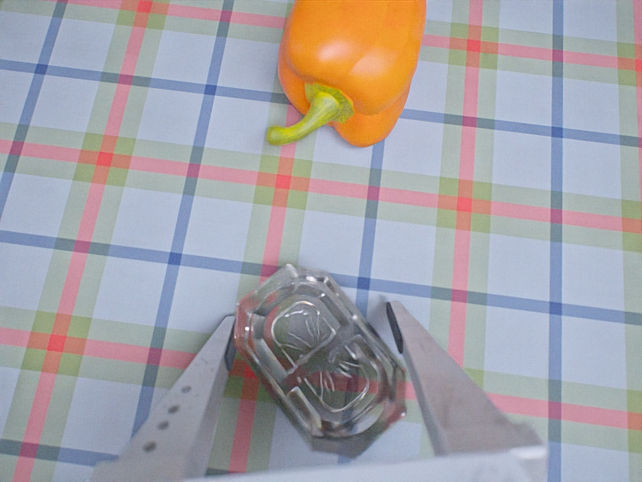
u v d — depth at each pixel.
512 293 0.224
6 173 0.237
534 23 0.261
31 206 0.232
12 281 0.223
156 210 0.233
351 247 0.229
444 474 0.104
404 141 0.243
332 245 0.229
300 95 0.212
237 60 0.254
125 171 0.237
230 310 0.221
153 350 0.216
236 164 0.239
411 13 0.185
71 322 0.219
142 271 0.225
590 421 0.211
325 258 0.228
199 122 0.244
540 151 0.242
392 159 0.240
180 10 0.261
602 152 0.243
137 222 0.231
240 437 0.208
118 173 0.237
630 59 0.256
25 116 0.244
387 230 0.231
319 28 0.175
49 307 0.221
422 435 0.209
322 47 0.175
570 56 0.256
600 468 0.206
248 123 0.245
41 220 0.231
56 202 0.233
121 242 0.228
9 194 0.234
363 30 0.178
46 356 0.215
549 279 0.226
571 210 0.235
